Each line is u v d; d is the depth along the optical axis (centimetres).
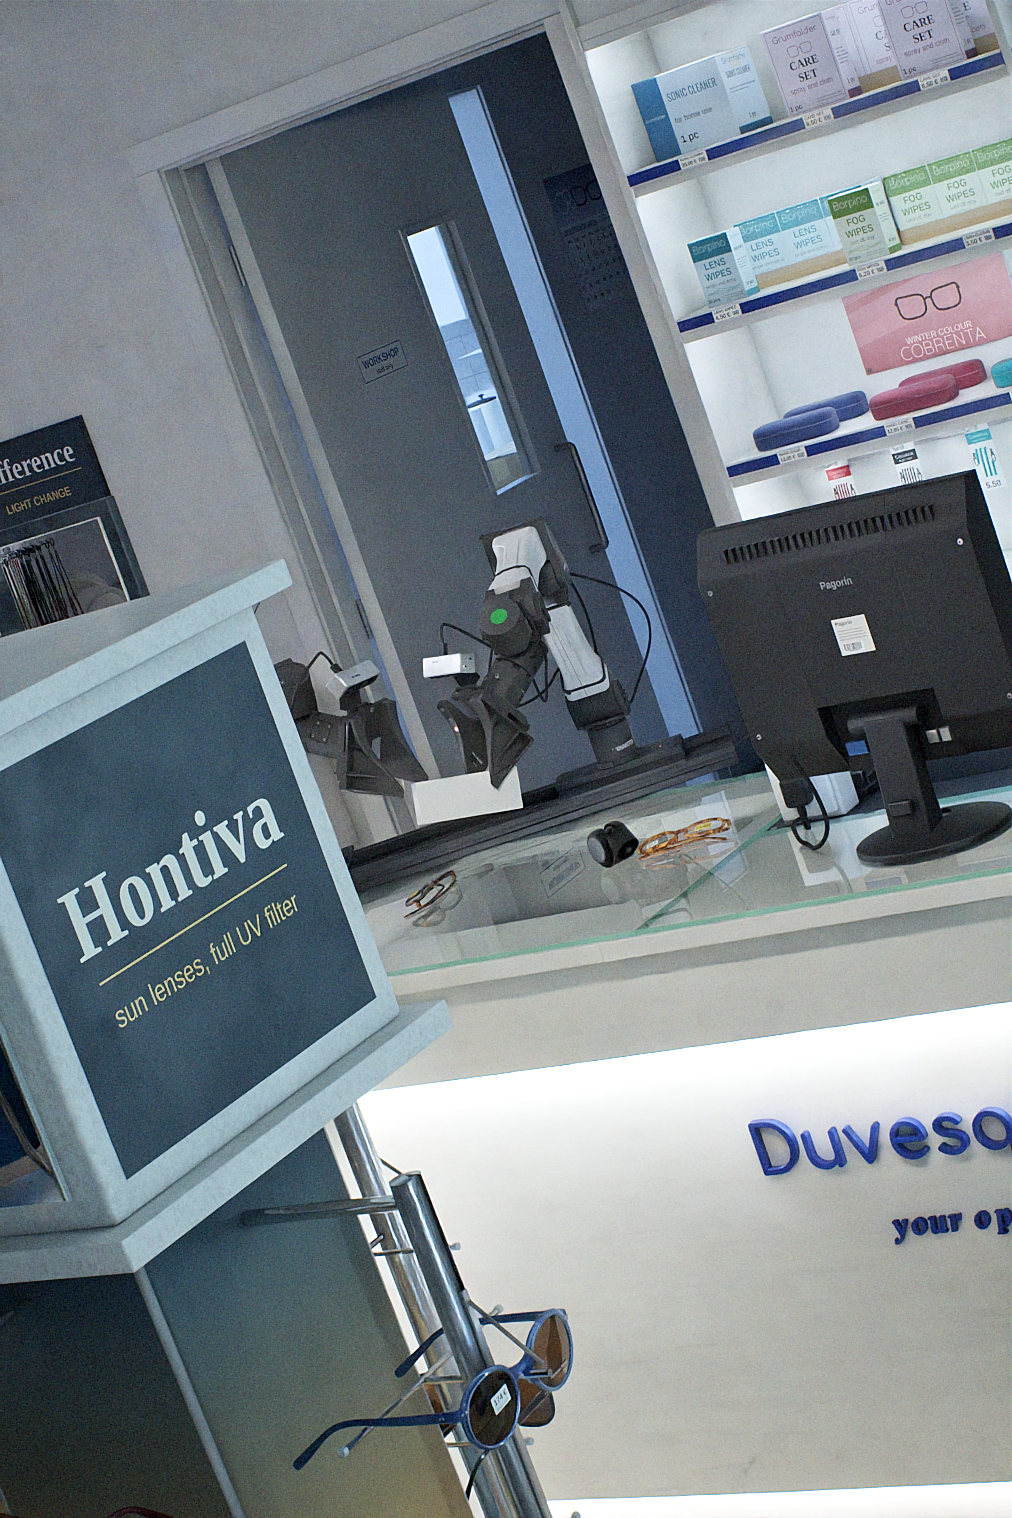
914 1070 369.4
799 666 368.6
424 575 674.3
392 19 590.5
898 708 362.4
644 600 858.3
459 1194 415.0
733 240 543.9
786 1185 385.4
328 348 660.1
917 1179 374.6
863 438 538.9
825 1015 366.8
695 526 882.4
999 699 351.6
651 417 873.5
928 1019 365.9
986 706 353.1
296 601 650.3
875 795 399.7
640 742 738.3
